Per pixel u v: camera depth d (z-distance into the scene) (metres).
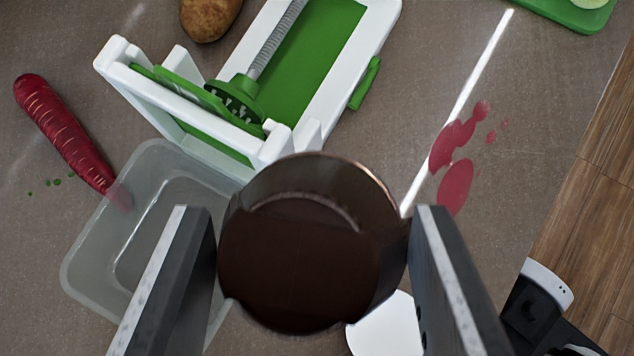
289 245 0.103
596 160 1.423
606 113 1.455
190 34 0.488
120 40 0.314
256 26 0.490
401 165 0.490
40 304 0.465
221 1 0.484
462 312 0.088
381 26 0.488
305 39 0.485
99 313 0.462
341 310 0.102
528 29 0.522
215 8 0.483
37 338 0.458
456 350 0.086
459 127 0.498
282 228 0.103
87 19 0.533
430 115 0.502
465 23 0.525
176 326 0.090
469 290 0.093
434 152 0.492
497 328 0.085
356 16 0.489
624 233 1.374
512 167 0.488
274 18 0.492
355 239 0.101
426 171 0.488
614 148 1.430
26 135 0.504
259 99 0.471
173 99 0.304
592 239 1.372
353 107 0.476
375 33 0.486
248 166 0.440
